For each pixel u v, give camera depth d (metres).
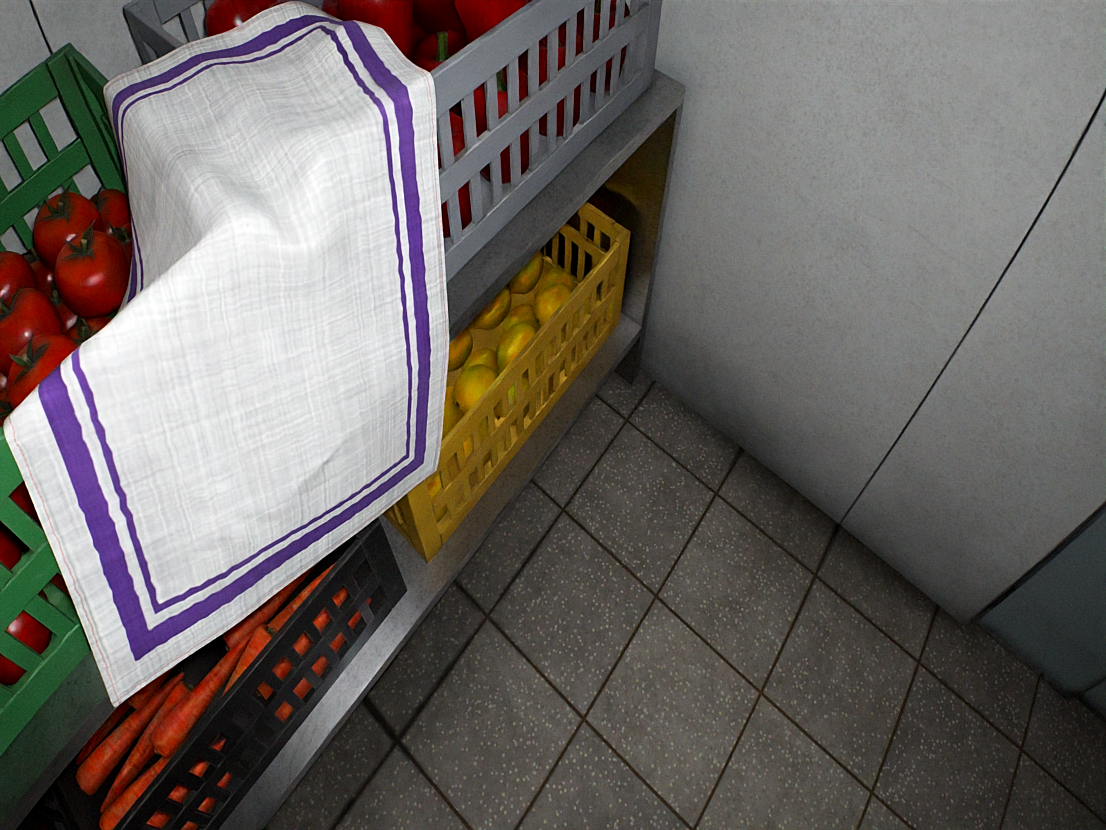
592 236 1.020
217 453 0.421
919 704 0.891
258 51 0.495
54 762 0.379
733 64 0.729
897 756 0.855
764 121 0.743
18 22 0.508
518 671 0.912
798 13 0.642
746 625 0.951
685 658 0.926
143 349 0.352
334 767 0.841
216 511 0.432
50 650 0.386
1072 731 0.861
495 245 0.620
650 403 1.151
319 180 0.414
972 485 0.804
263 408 0.441
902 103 0.617
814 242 0.786
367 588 0.729
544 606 0.961
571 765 0.851
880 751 0.859
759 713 0.888
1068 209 0.550
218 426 0.415
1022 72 0.519
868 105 0.644
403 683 0.899
